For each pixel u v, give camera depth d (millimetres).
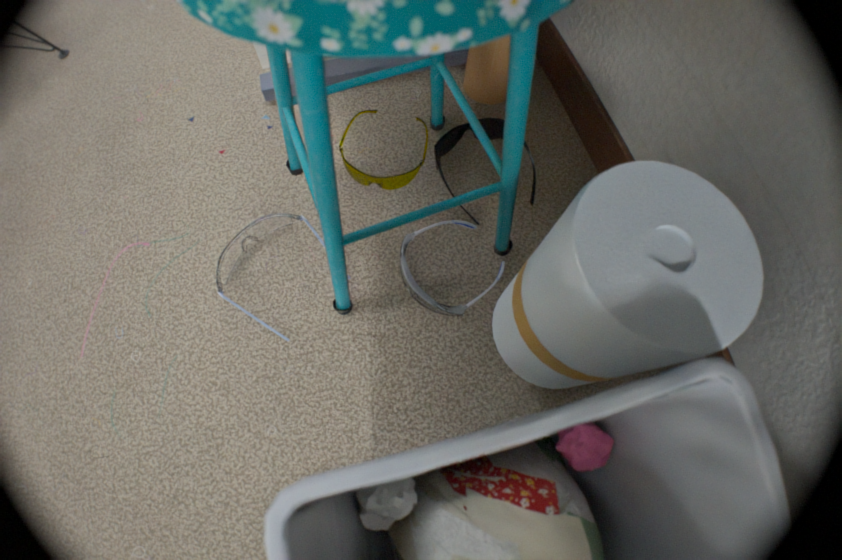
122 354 565
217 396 547
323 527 264
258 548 477
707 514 264
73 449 513
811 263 355
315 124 291
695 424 269
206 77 765
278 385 554
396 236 639
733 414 233
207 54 789
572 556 297
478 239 638
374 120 724
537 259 388
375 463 214
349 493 359
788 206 370
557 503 334
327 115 294
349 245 633
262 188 670
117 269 615
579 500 351
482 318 591
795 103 331
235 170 683
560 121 727
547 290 354
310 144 309
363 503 362
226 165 687
